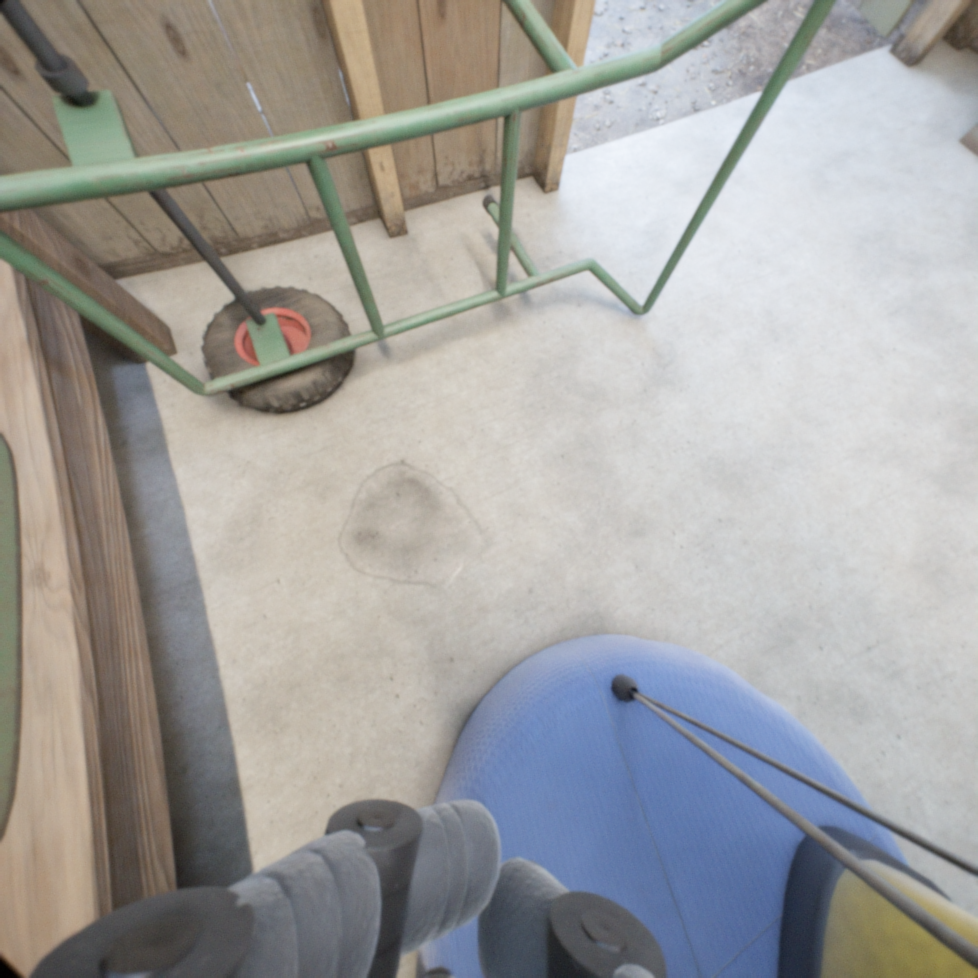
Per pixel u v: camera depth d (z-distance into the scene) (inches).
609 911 3.64
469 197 37.11
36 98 22.87
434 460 28.02
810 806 16.42
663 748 16.69
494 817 15.56
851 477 29.53
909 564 27.53
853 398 31.92
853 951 13.33
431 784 21.65
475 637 24.26
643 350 32.37
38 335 19.23
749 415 30.86
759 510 28.22
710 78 45.34
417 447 28.27
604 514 27.42
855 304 35.24
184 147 26.51
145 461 26.76
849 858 7.10
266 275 32.61
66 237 28.22
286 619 23.96
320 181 16.61
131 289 31.25
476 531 26.49
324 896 2.61
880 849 15.64
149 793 15.34
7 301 19.05
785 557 27.16
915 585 27.07
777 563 26.99
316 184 16.77
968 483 29.87
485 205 30.55
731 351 32.86
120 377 28.71
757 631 25.40
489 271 34.24
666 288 34.78
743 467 29.30
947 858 8.38
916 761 23.64
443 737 22.39
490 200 30.32
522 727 17.02
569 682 17.95
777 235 37.65
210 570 24.66
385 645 23.80
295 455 27.52
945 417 31.71
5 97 22.45
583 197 38.02
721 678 18.35
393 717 22.57
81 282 23.40
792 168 40.77
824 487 29.13
